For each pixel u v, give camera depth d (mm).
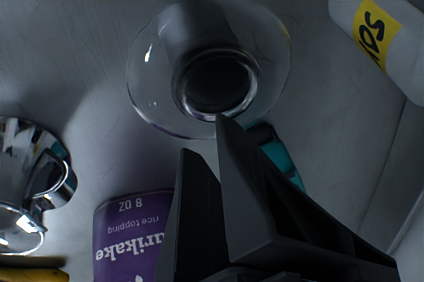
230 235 125
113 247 362
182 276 148
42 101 297
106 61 285
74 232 439
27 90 285
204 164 193
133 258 349
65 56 272
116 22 263
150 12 263
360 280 127
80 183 378
